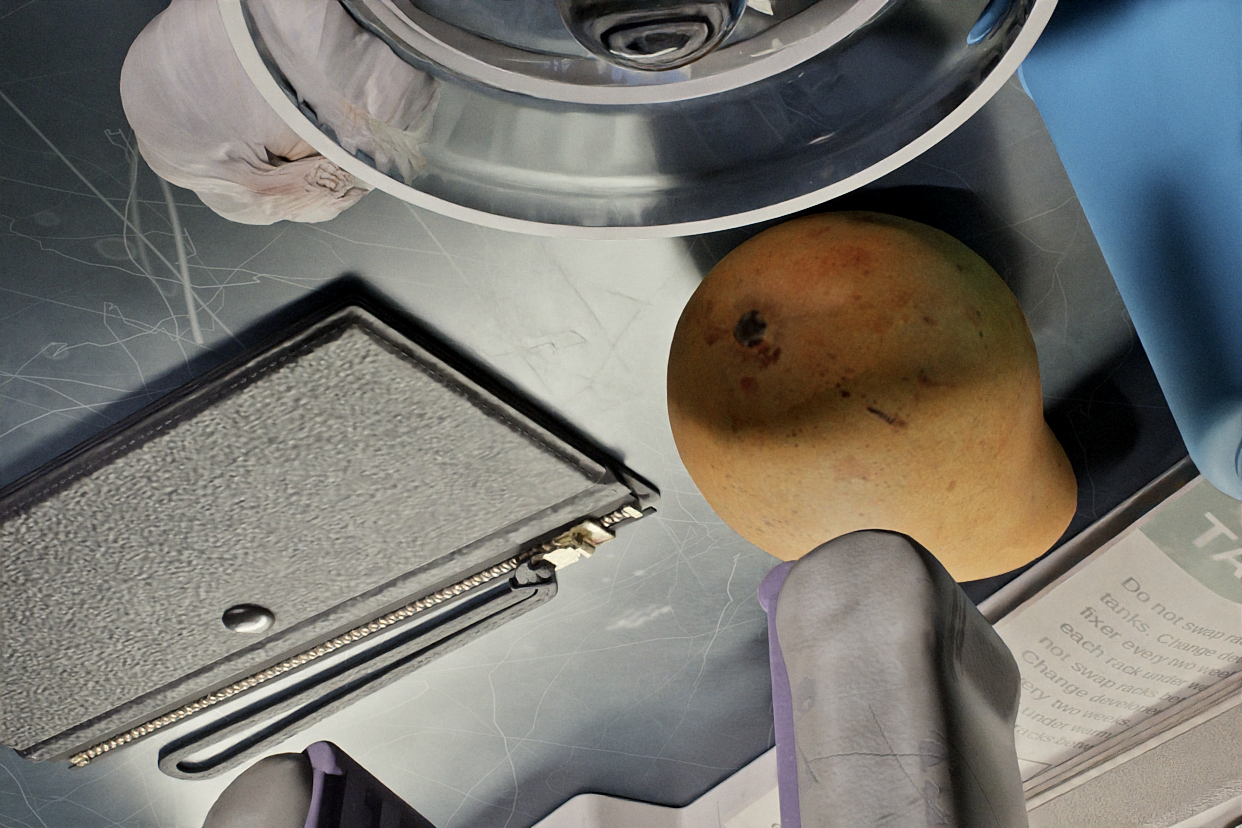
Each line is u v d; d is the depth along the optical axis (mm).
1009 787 139
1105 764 523
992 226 430
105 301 429
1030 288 448
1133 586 478
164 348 443
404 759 609
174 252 418
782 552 422
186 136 337
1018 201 425
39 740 573
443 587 523
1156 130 337
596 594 540
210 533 492
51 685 547
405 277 430
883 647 140
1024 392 402
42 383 450
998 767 139
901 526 404
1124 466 509
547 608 544
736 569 535
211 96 332
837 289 384
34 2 360
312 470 473
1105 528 523
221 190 346
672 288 440
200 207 408
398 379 448
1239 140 323
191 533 491
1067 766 534
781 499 399
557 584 531
